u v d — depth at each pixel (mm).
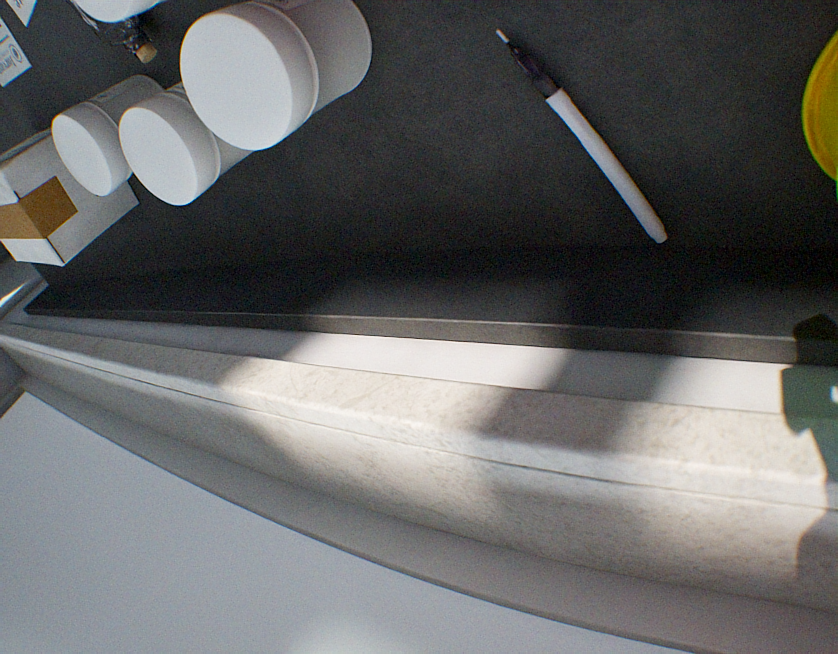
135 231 544
